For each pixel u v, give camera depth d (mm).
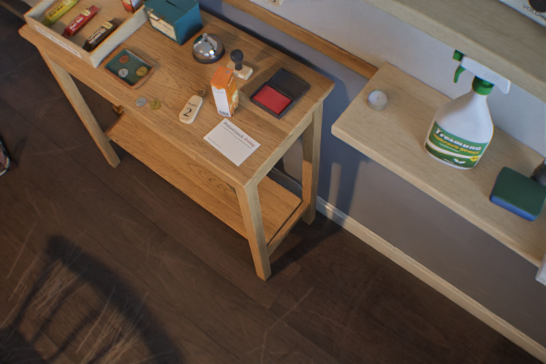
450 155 906
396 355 1684
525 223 883
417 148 959
